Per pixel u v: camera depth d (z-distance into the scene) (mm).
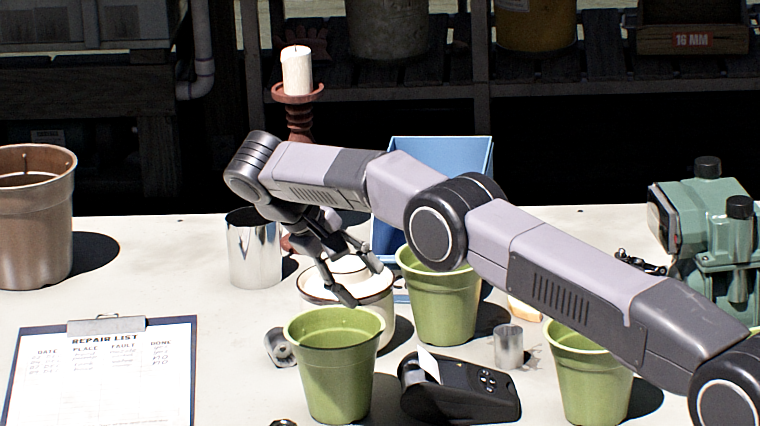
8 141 5572
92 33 5331
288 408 2574
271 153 2266
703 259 2523
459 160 3030
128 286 2923
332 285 2377
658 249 2948
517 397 2533
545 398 2565
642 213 3066
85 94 5423
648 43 5473
